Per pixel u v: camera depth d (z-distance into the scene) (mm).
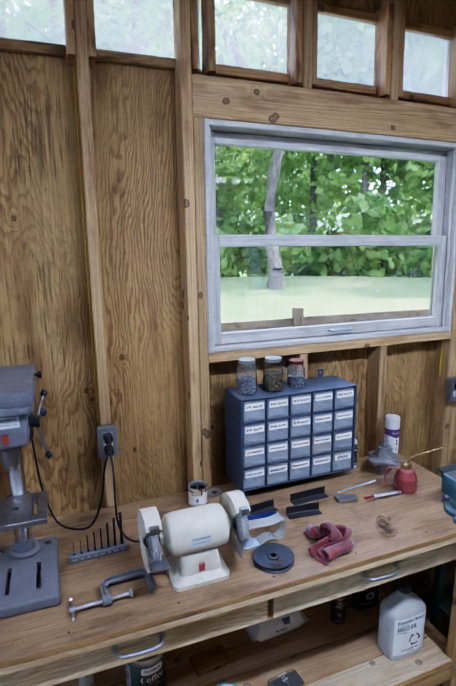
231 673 1754
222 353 1814
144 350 1793
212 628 1336
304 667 1775
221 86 1633
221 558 1422
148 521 1273
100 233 1661
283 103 1724
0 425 1201
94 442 1786
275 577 1357
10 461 1256
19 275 1590
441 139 2005
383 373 2114
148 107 1643
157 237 1735
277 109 1720
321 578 1378
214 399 1934
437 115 1977
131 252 1711
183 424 1904
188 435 1877
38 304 1628
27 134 1523
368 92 1914
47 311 1643
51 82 1521
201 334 1769
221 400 1947
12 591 1258
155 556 1254
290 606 1426
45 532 1590
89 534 1578
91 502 1823
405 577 2535
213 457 1980
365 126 1863
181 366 1858
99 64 1562
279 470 1802
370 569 1519
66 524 1637
